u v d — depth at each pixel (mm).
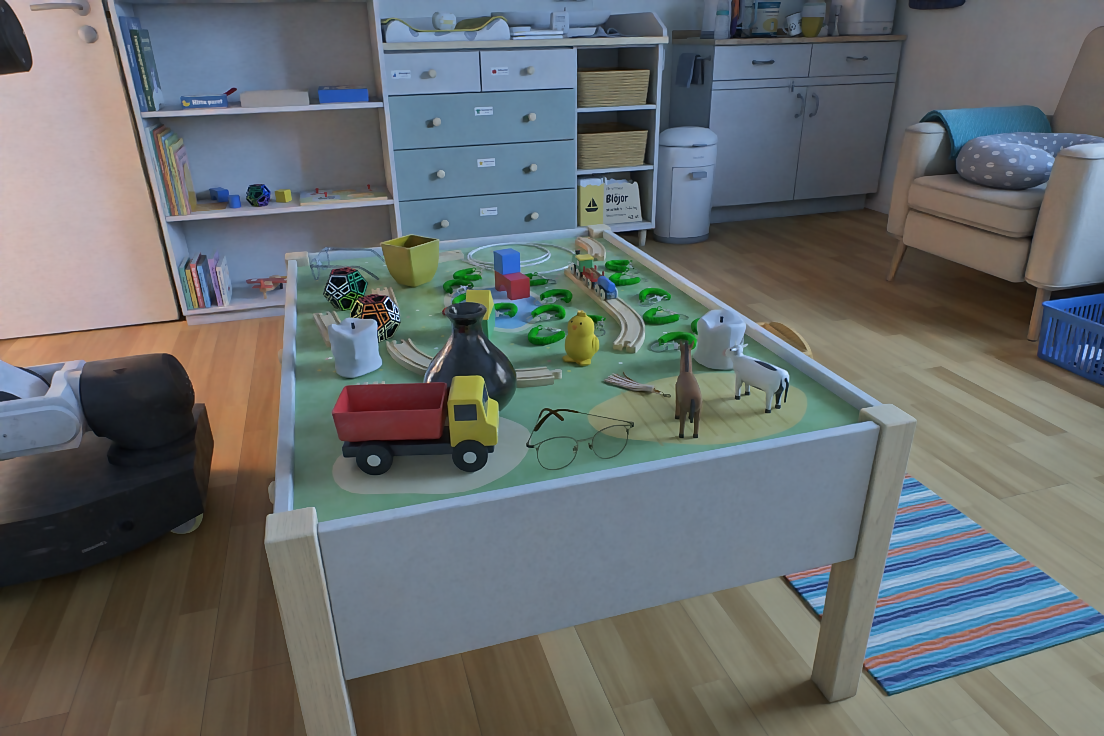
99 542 1366
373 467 861
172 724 1100
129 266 2532
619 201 3344
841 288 2861
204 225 2718
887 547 1005
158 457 1447
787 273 3046
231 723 1100
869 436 918
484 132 2994
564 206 3221
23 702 1141
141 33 2258
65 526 1321
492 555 819
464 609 838
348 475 868
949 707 1103
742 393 1045
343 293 1355
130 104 2519
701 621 1272
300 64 2600
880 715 1093
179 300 2813
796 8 3900
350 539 756
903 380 2116
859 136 3811
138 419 1432
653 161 3283
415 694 1142
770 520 926
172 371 1462
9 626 1289
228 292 2636
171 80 2506
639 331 1241
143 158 2595
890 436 920
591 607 895
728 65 3453
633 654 1207
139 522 1401
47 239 2427
